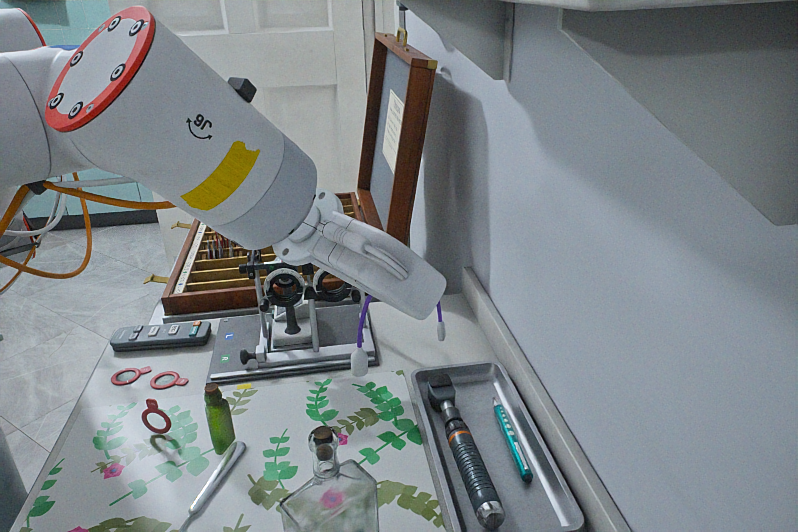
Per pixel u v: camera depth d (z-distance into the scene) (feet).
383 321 3.089
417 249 5.098
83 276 9.588
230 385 2.639
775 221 1.010
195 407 2.504
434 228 4.253
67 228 11.423
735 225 1.181
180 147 1.051
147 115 0.992
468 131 3.092
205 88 1.063
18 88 1.147
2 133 1.129
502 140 2.556
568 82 1.864
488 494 1.922
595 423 1.902
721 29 0.852
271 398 2.542
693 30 0.846
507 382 2.480
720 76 0.882
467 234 3.315
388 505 2.016
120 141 1.007
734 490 1.265
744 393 1.203
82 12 11.388
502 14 2.336
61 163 1.246
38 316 8.480
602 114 1.668
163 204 1.344
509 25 2.306
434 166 4.048
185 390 2.617
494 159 2.693
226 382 2.647
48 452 6.035
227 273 3.595
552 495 2.020
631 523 1.731
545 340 2.269
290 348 2.808
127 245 10.660
